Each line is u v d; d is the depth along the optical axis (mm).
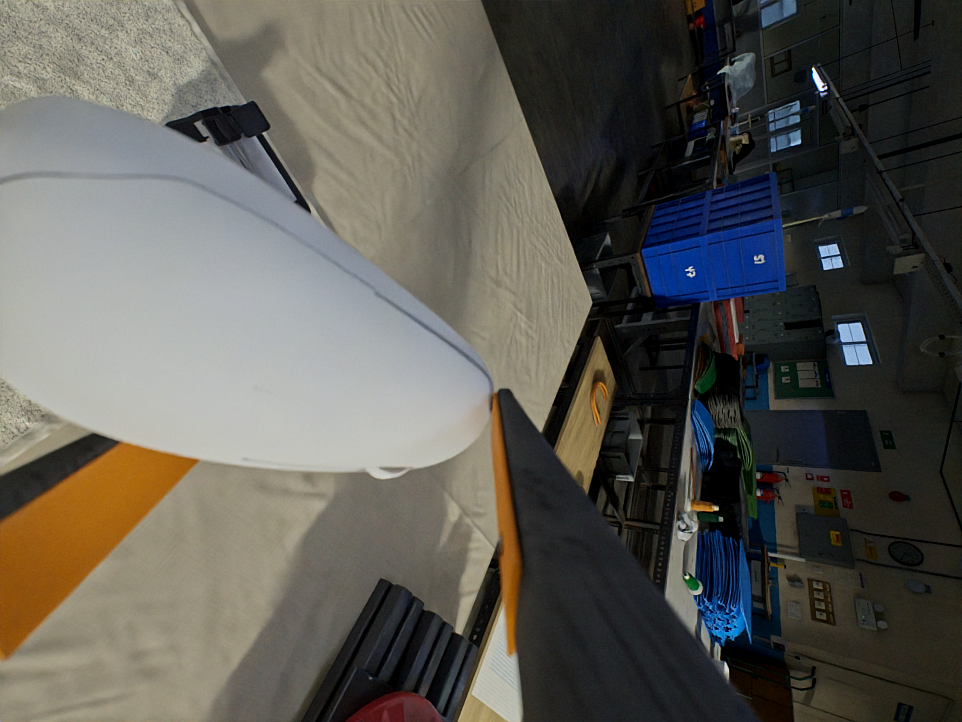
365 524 421
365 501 423
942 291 2326
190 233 51
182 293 51
